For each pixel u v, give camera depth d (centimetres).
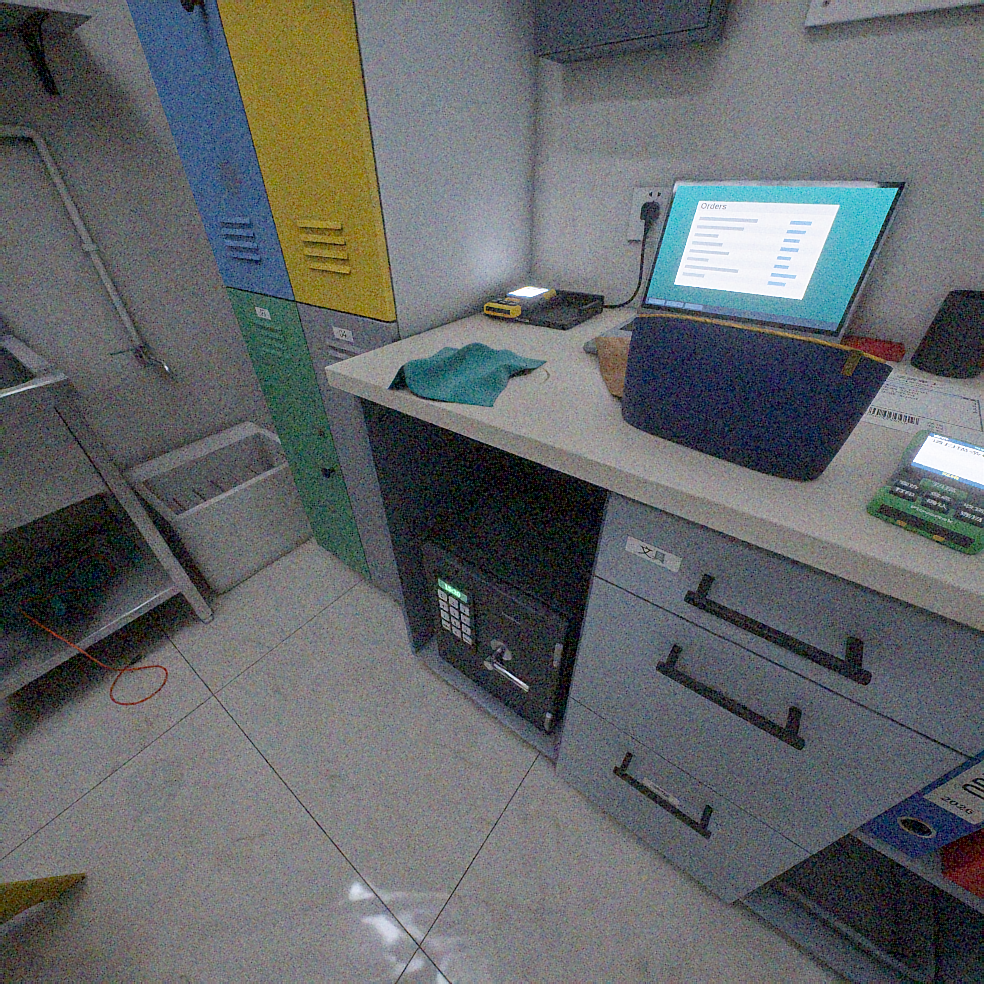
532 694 91.9
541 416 50.4
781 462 38.6
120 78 112.6
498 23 68.4
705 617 46.4
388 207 64.9
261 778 99.4
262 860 87.1
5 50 96.2
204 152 81.0
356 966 74.8
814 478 38.4
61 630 109.7
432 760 102.2
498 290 93.1
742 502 36.8
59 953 75.9
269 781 98.9
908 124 56.2
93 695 116.0
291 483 149.8
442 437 91.5
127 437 143.8
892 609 34.2
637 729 65.2
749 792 56.4
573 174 84.6
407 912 80.6
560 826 91.3
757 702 47.9
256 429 168.0
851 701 40.7
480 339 74.4
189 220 136.1
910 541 32.6
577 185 85.1
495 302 82.9
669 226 74.4
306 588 146.0
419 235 71.4
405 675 120.0
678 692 55.2
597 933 77.8
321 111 59.8
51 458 89.1
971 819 42.7
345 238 69.4
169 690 117.1
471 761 101.9
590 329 78.3
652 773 68.9
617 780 77.3
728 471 40.6
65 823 92.2
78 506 139.5
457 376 60.5
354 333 80.4
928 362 59.5
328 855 87.8
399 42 57.1
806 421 36.1
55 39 101.4
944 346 57.4
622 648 57.8
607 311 88.3
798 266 65.5
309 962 75.3
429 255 74.6
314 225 72.0
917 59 53.1
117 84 112.5
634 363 44.7
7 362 107.1
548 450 45.8
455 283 82.0
